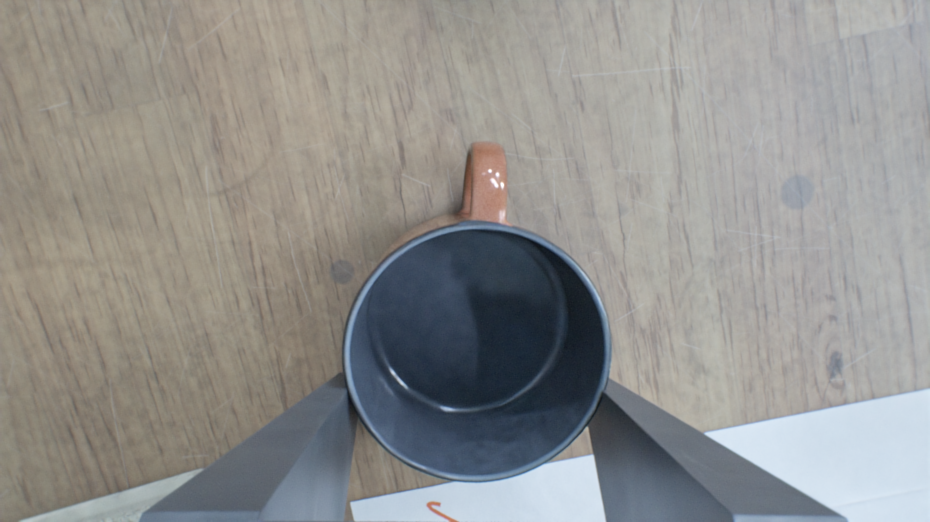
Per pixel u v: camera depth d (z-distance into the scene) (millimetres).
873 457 228
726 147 207
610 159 205
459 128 201
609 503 155
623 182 207
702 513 98
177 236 202
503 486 222
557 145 204
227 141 198
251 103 196
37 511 215
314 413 138
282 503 99
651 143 205
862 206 213
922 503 232
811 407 224
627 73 201
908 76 206
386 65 197
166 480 213
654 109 203
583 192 207
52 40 190
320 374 213
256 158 199
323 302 208
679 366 219
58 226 200
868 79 206
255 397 213
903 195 213
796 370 222
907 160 211
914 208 214
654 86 202
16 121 194
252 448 114
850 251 215
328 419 136
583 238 209
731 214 211
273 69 195
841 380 223
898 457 229
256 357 210
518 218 207
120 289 204
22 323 204
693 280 214
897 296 219
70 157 196
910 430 227
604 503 160
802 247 214
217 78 195
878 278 217
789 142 208
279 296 207
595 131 204
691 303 215
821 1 201
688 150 206
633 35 199
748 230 212
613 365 218
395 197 204
